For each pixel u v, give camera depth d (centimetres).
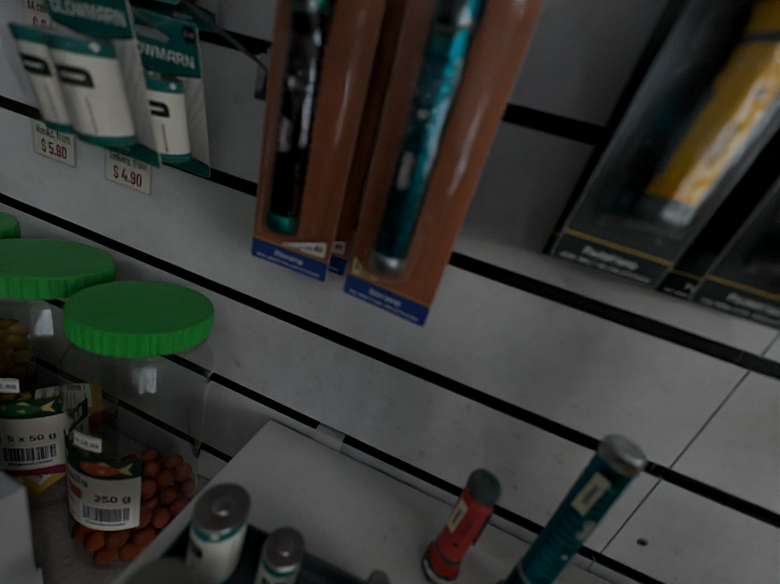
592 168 20.8
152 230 33.7
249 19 25.5
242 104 27.5
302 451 32.9
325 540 25.8
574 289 24.4
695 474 25.6
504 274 26.7
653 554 28.3
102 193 34.2
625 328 24.1
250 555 23.2
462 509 23.0
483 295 26.3
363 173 24.6
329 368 32.3
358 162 24.4
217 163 29.6
